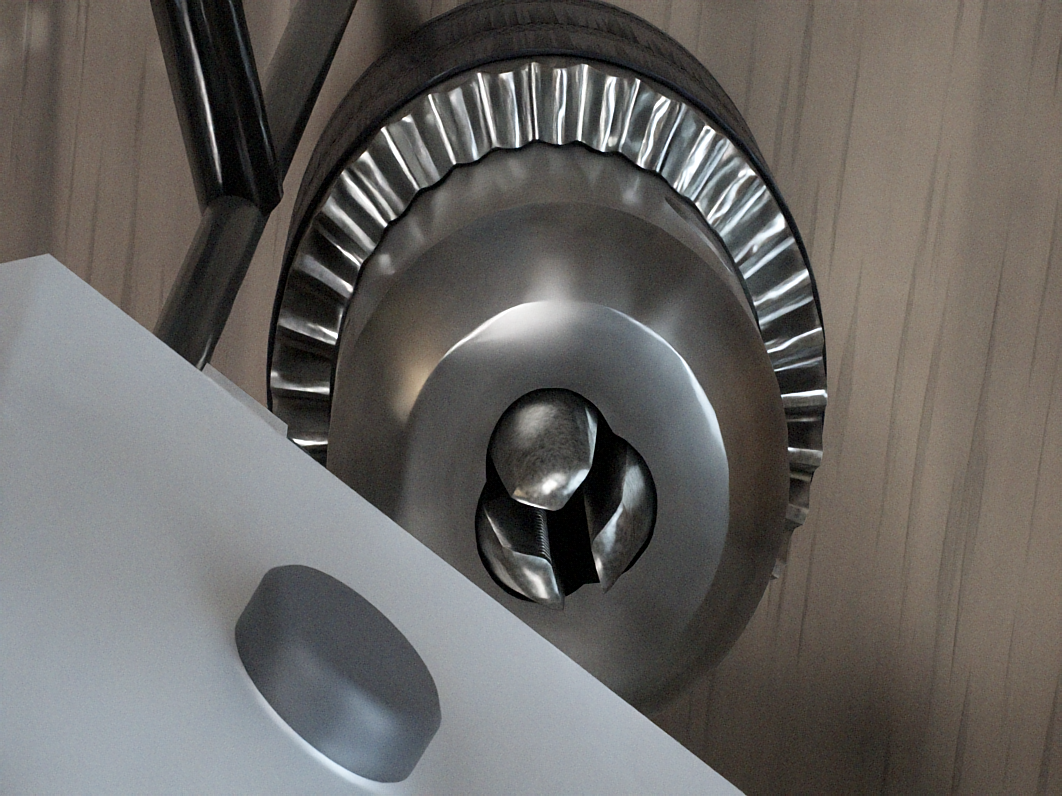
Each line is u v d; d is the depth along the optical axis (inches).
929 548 10.38
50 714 2.92
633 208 8.11
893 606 10.42
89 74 9.99
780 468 8.15
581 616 8.05
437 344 7.93
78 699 2.98
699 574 8.04
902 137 10.09
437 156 8.68
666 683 8.20
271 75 8.73
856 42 10.03
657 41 9.49
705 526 8.01
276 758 3.18
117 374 3.67
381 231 8.73
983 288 10.20
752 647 10.43
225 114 8.12
